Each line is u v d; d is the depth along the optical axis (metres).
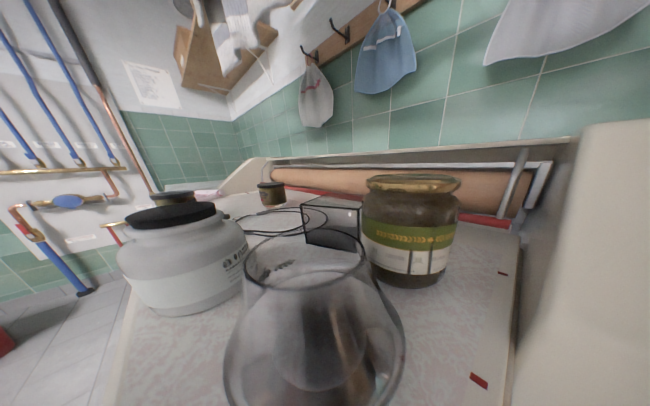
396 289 0.149
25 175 0.923
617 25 0.232
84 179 1.051
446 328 0.114
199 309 0.131
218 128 1.439
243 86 1.139
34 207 0.937
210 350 0.106
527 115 0.341
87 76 0.961
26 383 0.663
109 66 1.019
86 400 0.608
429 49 0.414
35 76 0.883
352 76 0.575
